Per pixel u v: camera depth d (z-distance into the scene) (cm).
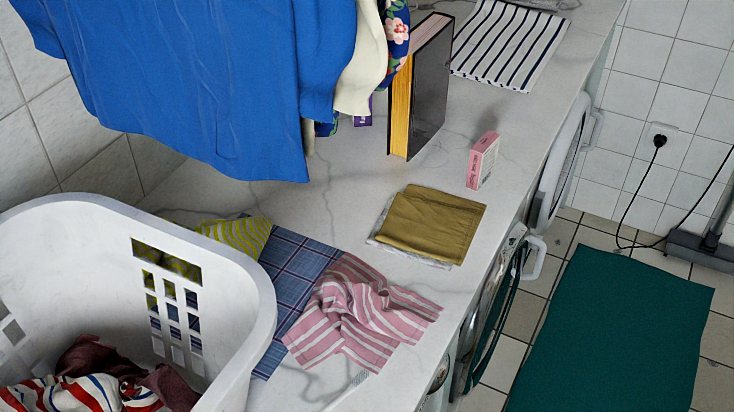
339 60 67.1
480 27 170.0
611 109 222.8
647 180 233.0
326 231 118.3
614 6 180.2
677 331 212.9
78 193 84.9
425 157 133.3
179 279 83.4
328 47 66.4
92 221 85.2
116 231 84.4
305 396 94.7
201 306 84.1
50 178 103.0
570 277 228.6
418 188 126.0
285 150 77.6
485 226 119.5
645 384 199.3
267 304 72.3
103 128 109.7
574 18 175.2
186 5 72.1
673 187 230.0
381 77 72.9
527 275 179.7
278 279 110.0
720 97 203.7
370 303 104.5
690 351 207.3
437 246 114.6
